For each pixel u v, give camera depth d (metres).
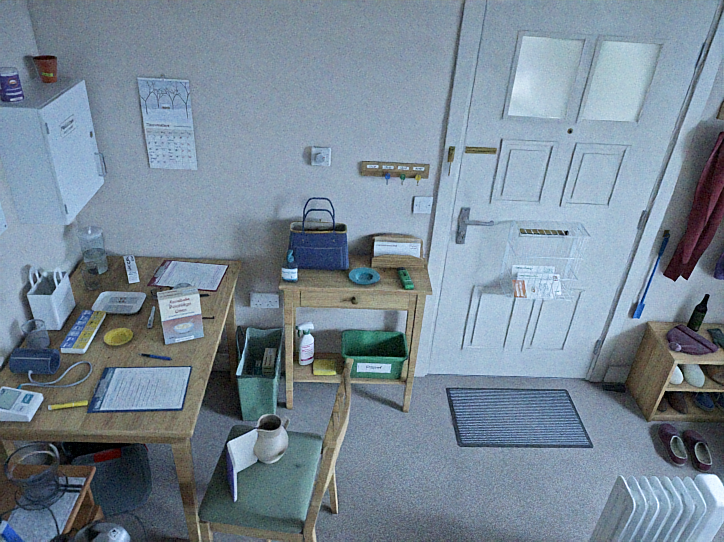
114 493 2.440
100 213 2.759
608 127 2.590
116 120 2.523
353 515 2.567
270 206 2.759
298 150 2.614
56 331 2.359
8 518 1.815
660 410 3.131
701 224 2.716
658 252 2.944
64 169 2.234
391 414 3.085
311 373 3.023
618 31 2.374
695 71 2.465
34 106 2.058
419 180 2.704
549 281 2.956
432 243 2.869
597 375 3.365
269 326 3.142
